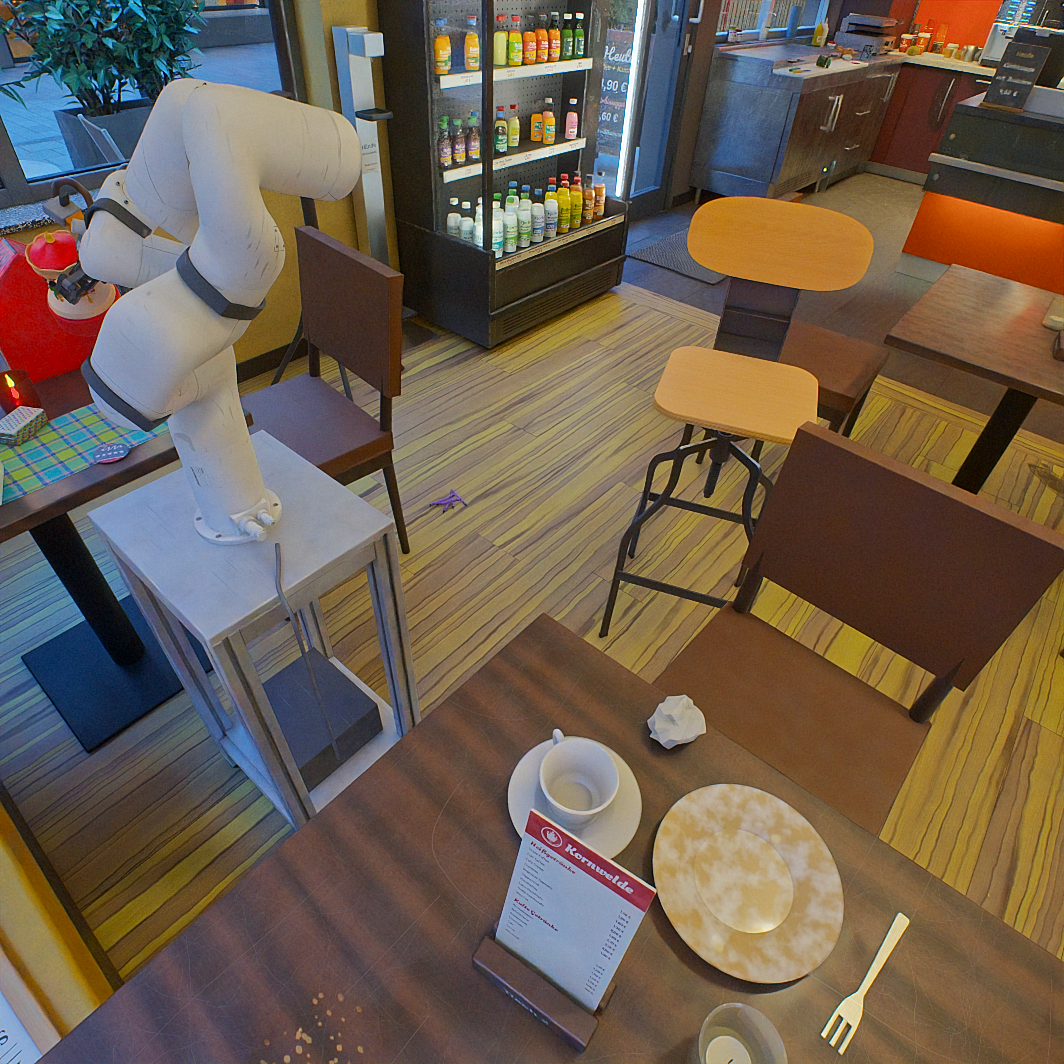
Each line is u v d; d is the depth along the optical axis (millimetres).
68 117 3962
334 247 1556
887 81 5107
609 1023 565
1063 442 2662
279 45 1912
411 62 2411
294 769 1103
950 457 2538
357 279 1530
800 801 722
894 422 2706
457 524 2125
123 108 4332
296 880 639
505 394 2720
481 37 2172
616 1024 564
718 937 607
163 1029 544
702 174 4619
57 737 1518
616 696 812
